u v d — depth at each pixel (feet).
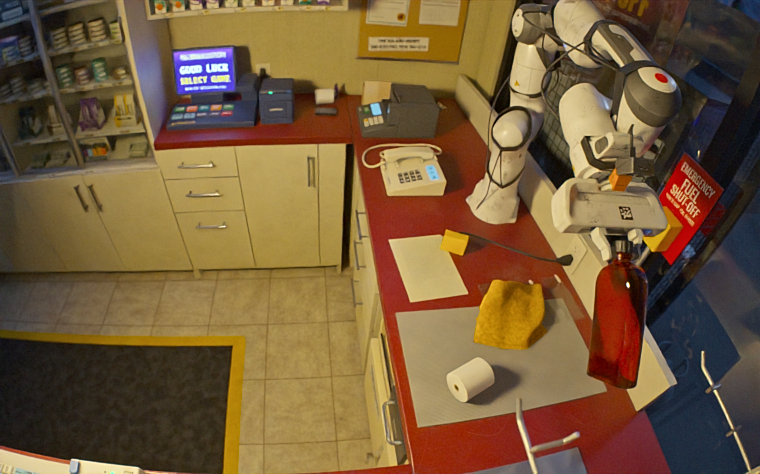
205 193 5.661
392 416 3.574
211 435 4.950
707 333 6.744
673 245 2.711
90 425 4.704
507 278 3.590
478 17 5.678
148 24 4.413
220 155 5.245
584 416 2.584
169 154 5.101
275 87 5.228
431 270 3.599
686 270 5.118
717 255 8.726
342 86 6.322
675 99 1.541
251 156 5.331
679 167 2.601
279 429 5.175
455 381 2.603
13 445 4.110
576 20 2.160
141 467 4.428
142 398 5.188
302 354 6.116
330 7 4.668
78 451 4.369
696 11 4.338
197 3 4.421
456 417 2.566
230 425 5.108
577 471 2.258
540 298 3.243
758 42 1.647
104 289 6.612
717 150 2.210
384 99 5.604
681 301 7.412
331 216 6.309
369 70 6.175
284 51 5.764
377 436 4.216
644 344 2.587
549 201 3.959
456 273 3.593
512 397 2.690
